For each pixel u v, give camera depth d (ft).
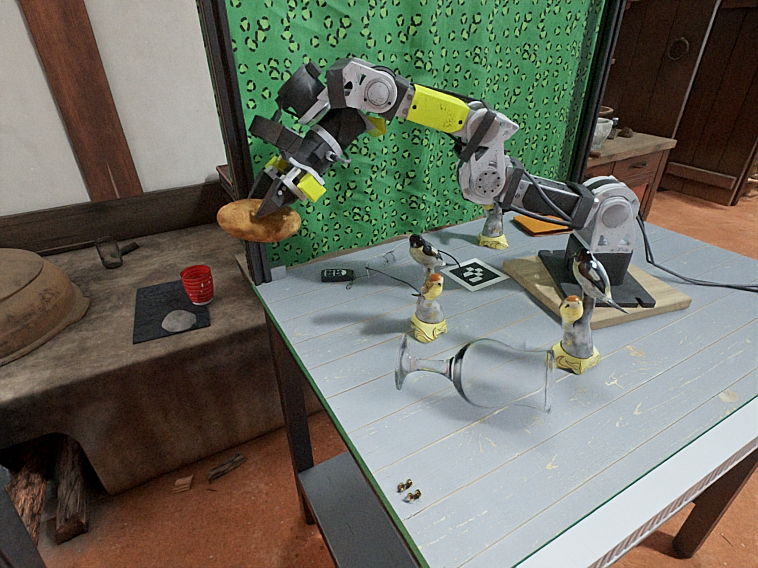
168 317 3.941
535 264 2.559
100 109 4.843
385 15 2.333
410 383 1.822
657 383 1.785
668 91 7.216
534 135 3.238
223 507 3.956
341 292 2.458
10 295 3.635
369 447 1.552
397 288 2.480
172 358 3.710
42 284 3.921
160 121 5.236
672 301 2.190
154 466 4.148
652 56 7.280
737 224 8.983
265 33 2.090
